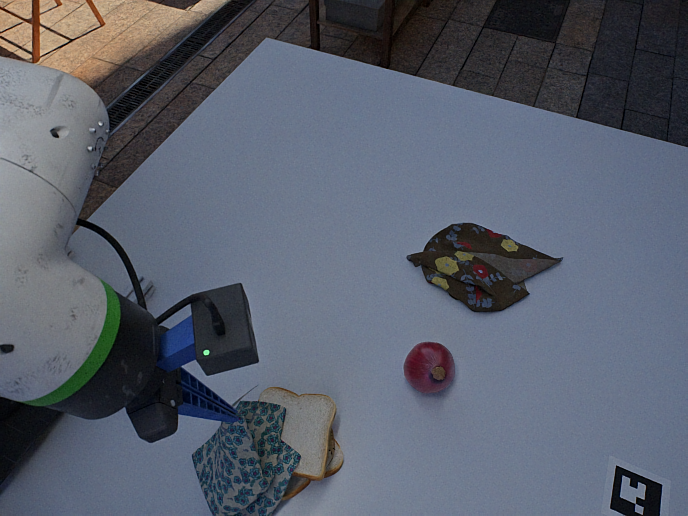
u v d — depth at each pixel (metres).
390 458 0.733
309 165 1.088
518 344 0.840
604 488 0.710
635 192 1.044
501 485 0.712
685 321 0.867
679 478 0.718
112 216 1.002
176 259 0.941
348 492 0.706
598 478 0.718
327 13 2.767
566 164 1.092
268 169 1.080
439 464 0.728
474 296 0.883
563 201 1.029
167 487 0.709
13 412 0.731
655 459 0.733
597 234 0.979
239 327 0.423
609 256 0.948
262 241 0.966
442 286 0.887
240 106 1.205
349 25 2.764
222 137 1.140
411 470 0.723
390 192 1.042
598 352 0.832
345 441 0.747
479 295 0.870
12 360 0.318
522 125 1.167
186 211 1.010
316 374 0.808
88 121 0.379
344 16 2.738
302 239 0.969
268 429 0.683
